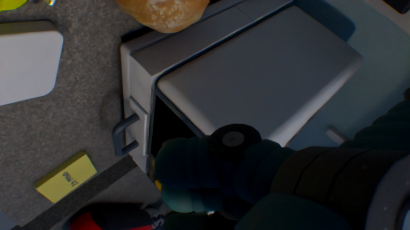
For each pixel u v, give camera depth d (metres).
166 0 0.229
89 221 0.504
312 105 0.305
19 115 0.276
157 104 0.295
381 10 0.358
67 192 0.443
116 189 0.587
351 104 0.484
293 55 0.339
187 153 0.063
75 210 0.512
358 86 0.458
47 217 0.495
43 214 0.496
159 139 0.342
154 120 0.323
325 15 0.437
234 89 0.292
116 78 0.346
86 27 0.262
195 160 0.062
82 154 0.402
